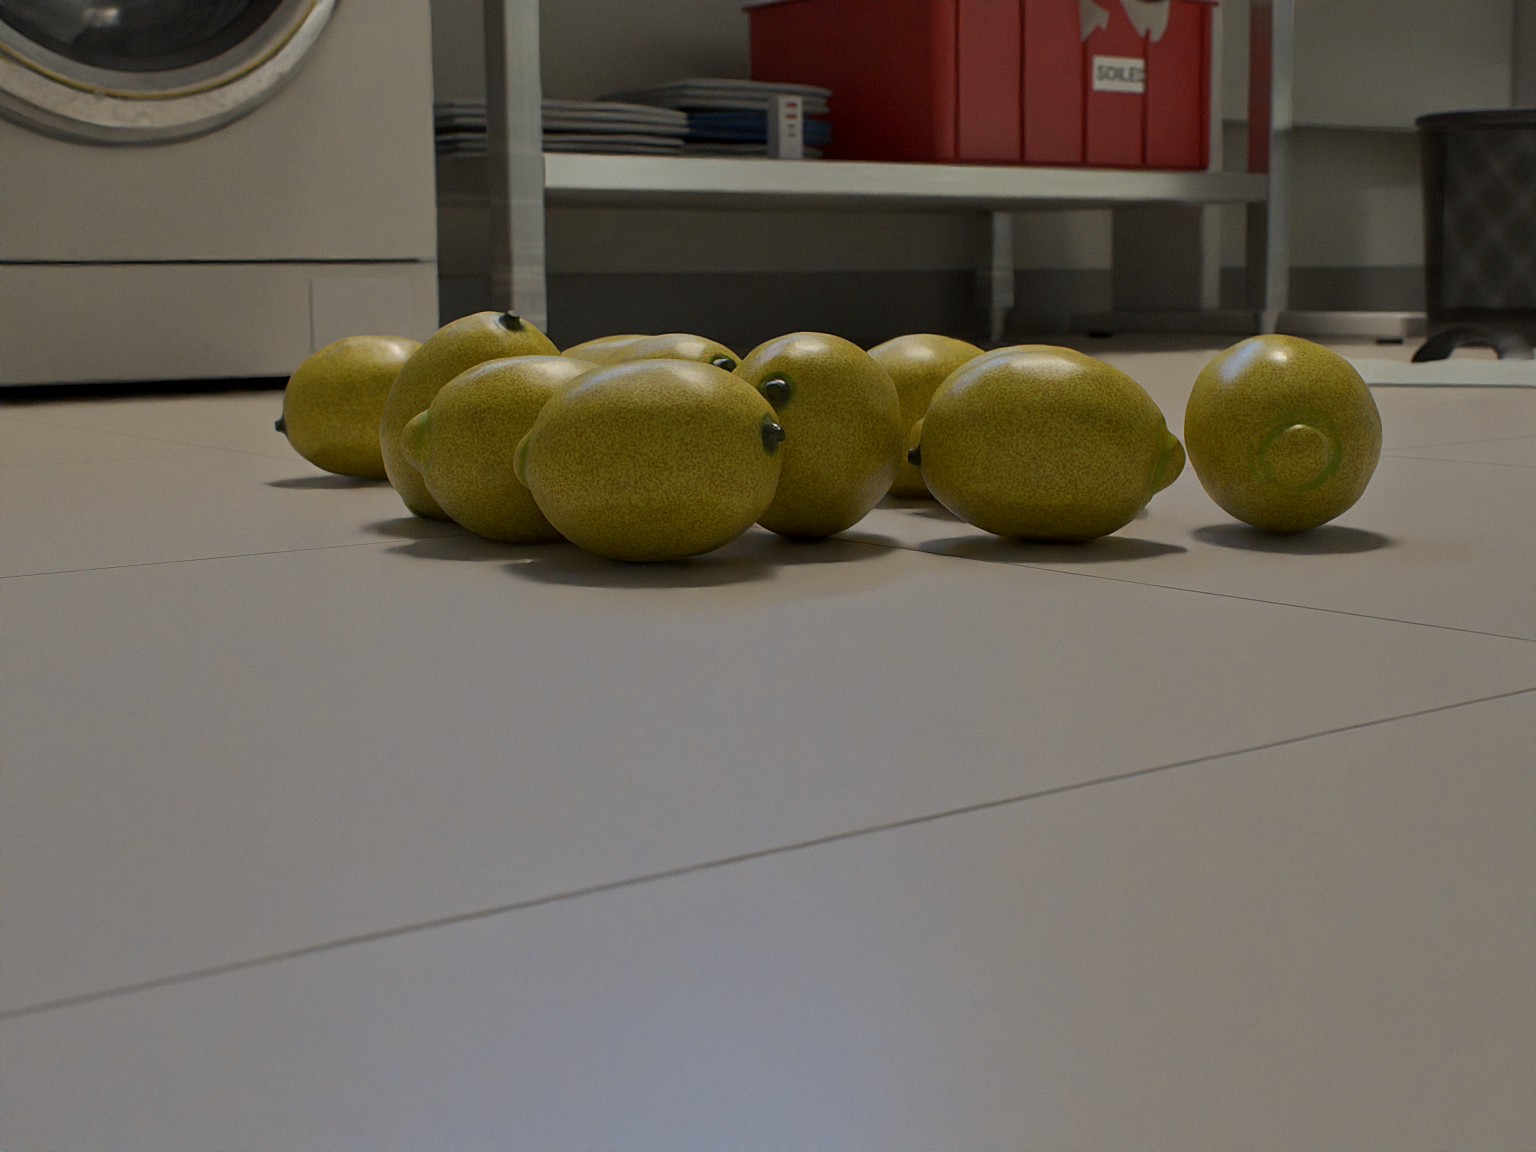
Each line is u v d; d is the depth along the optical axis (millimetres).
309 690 531
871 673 546
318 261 2154
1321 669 545
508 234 2058
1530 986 304
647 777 435
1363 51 3438
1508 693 512
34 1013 299
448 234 2668
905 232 3117
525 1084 271
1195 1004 298
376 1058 280
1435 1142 250
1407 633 597
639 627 621
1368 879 358
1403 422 1407
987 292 3143
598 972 314
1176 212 3083
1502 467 1086
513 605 664
